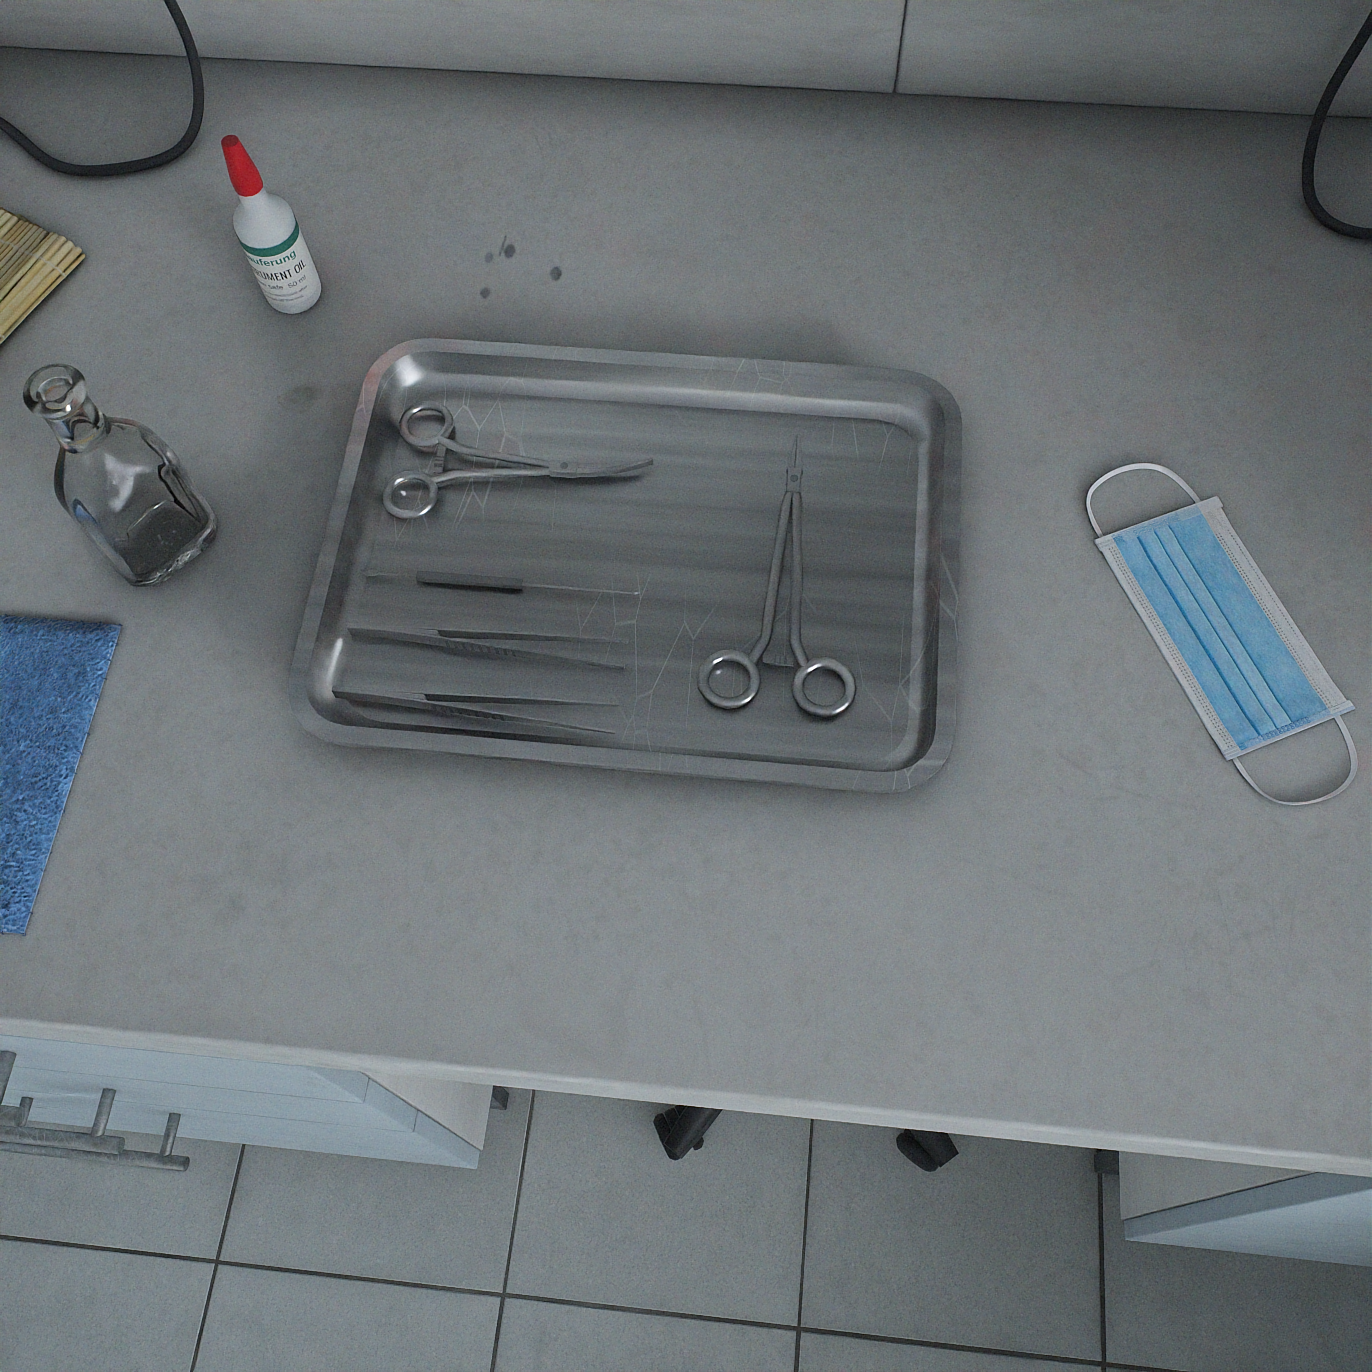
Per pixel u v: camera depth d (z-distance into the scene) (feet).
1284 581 2.254
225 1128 3.978
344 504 2.292
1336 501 2.317
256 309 2.561
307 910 2.061
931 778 2.124
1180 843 2.068
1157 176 2.640
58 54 2.870
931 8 2.564
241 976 2.021
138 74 2.838
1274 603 2.234
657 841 2.092
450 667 2.226
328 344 2.521
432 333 2.525
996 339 2.483
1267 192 2.615
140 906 2.071
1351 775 2.101
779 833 2.092
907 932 2.021
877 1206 4.611
